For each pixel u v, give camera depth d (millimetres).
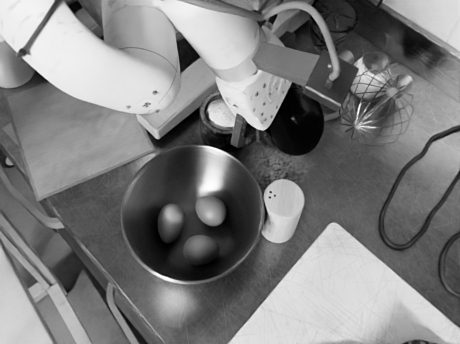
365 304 629
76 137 764
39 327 674
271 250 680
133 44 411
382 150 783
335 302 629
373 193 738
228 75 502
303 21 909
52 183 722
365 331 610
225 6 404
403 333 611
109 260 662
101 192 719
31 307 688
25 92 815
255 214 645
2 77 803
